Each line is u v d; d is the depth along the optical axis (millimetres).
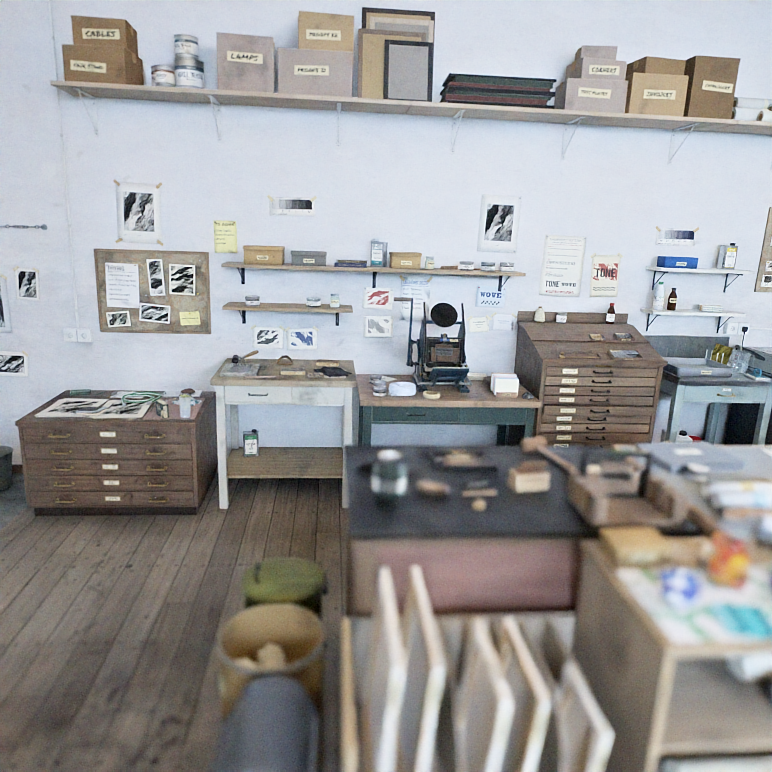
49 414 3669
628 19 3984
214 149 3955
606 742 1426
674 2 3983
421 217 4176
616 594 1614
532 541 1883
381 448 2518
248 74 3596
